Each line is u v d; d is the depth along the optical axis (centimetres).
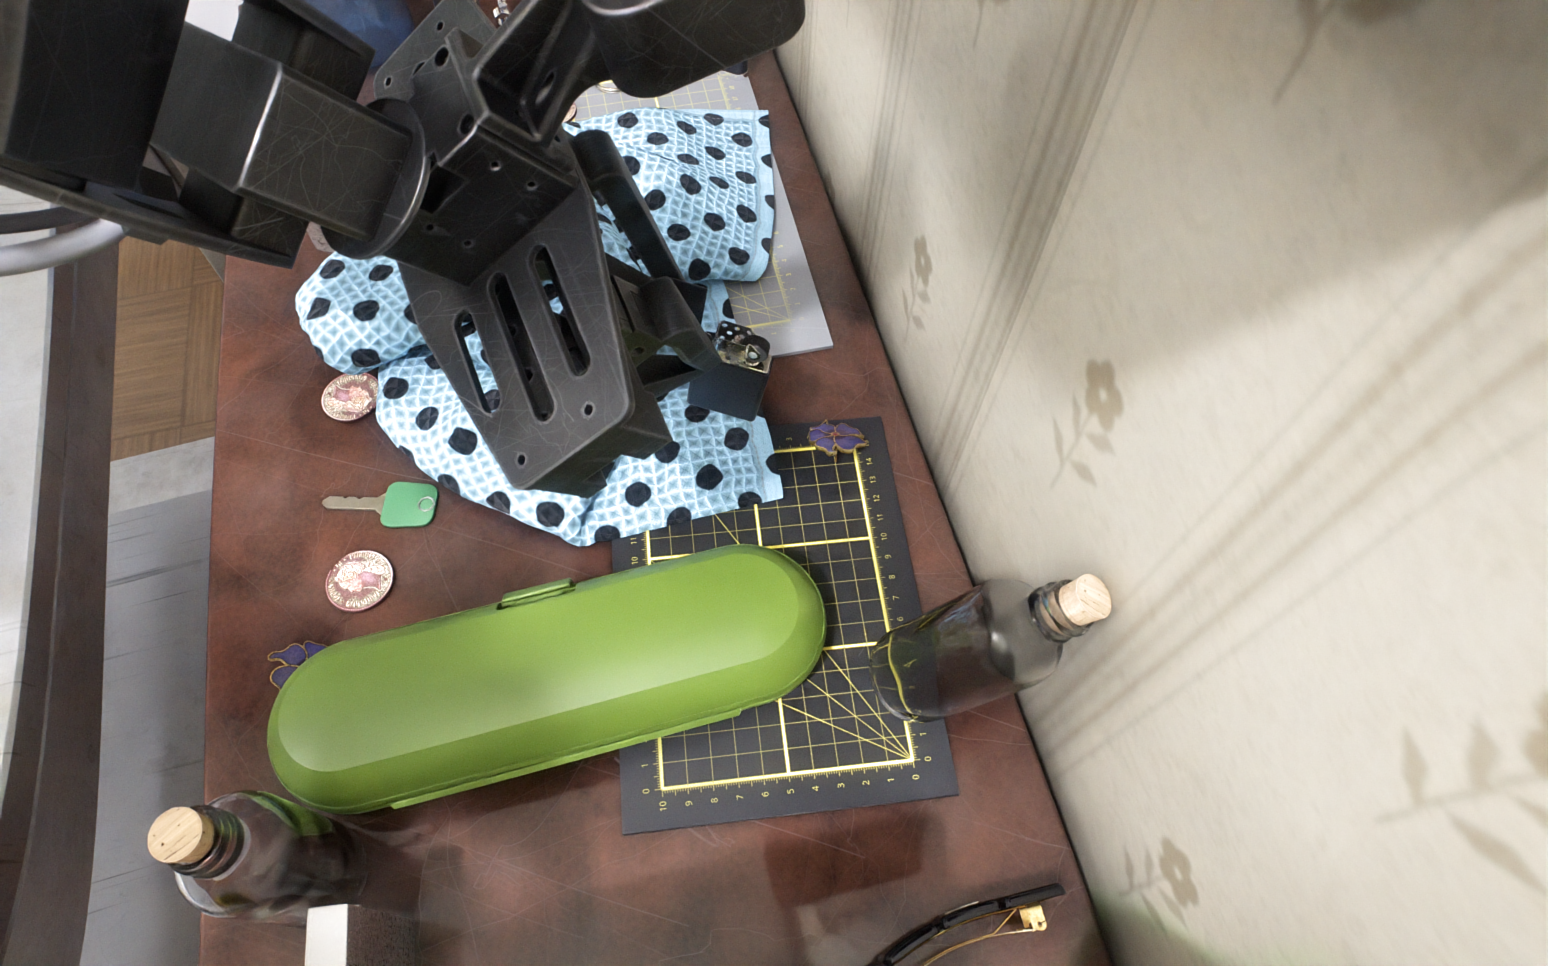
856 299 47.6
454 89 20.6
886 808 35.8
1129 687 29.7
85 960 67.3
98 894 69.2
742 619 34.4
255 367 44.9
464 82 20.3
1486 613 15.8
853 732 36.8
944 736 36.8
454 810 35.4
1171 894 29.5
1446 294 15.3
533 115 21.1
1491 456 15.1
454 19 26.0
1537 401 14.2
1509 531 15.1
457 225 22.6
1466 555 15.9
